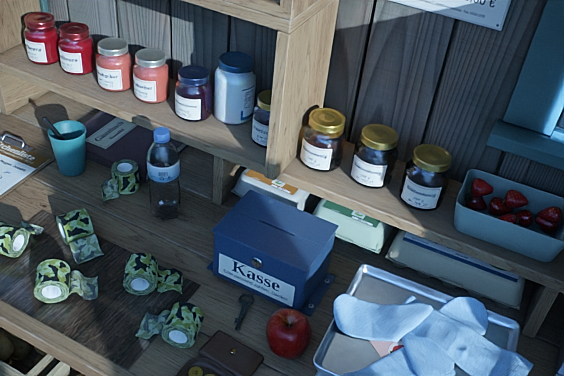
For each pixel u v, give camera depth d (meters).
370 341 0.942
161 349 1.002
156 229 1.218
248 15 0.961
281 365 0.998
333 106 1.238
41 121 1.471
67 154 1.278
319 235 1.076
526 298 1.160
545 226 1.053
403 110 1.168
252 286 1.095
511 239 1.012
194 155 1.418
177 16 1.302
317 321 1.075
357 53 1.150
